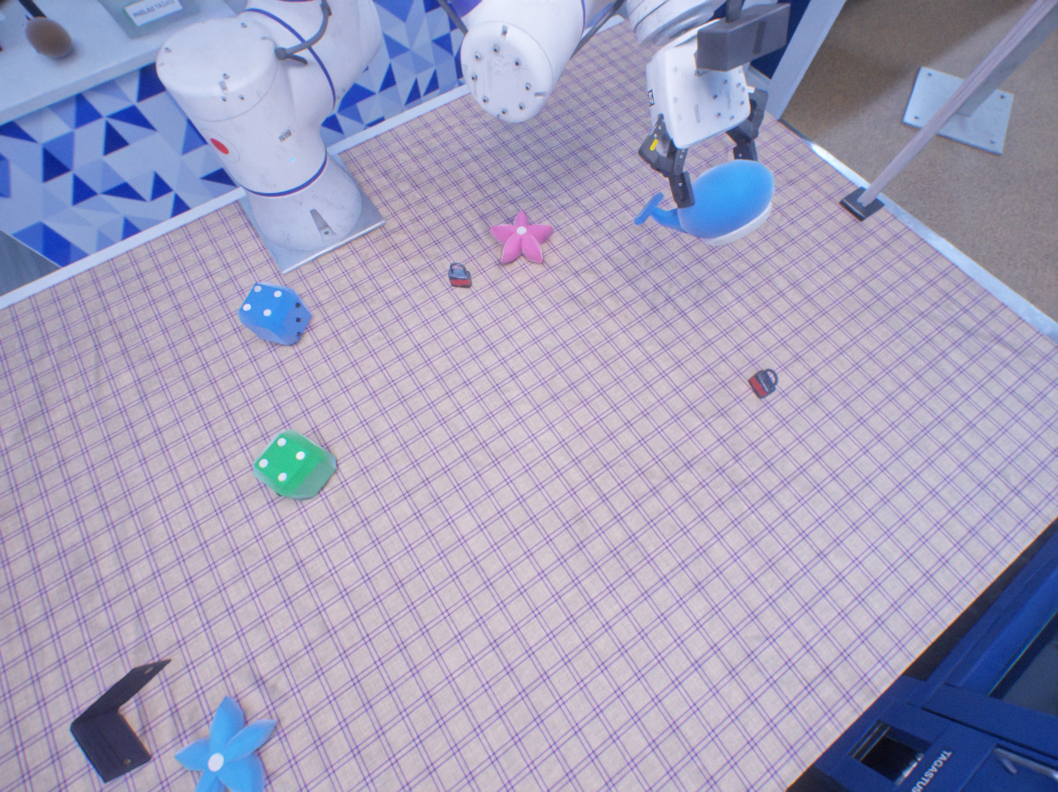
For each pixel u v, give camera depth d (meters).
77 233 1.371
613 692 0.585
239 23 0.616
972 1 2.408
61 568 0.639
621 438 0.708
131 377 0.746
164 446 0.703
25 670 0.594
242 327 0.780
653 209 0.604
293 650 0.602
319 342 0.769
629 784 0.550
